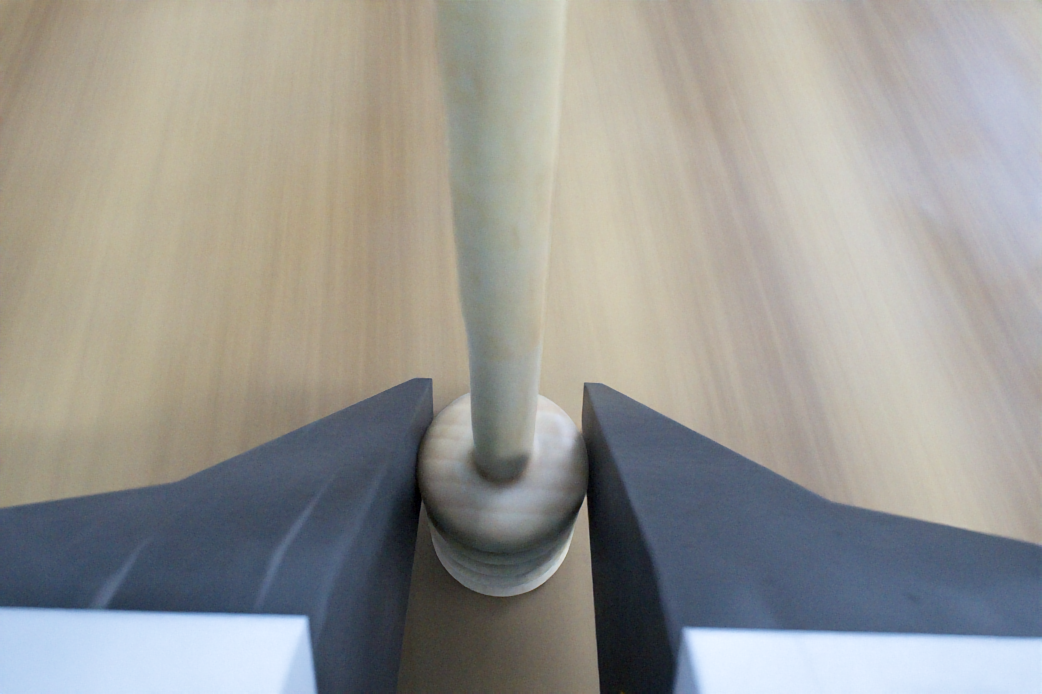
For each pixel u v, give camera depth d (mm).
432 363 124
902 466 116
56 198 141
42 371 122
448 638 102
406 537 82
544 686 99
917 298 133
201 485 63
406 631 102
